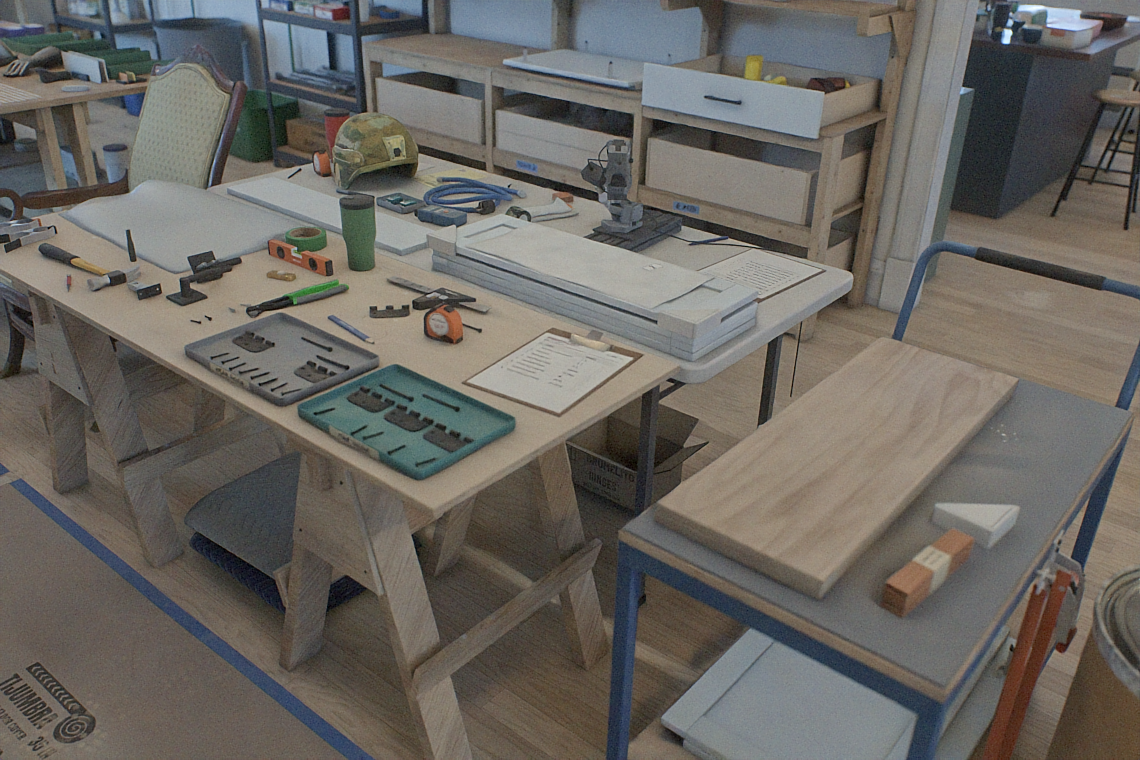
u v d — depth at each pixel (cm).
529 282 232.4
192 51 347.2
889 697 136.4
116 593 254.0
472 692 227.3
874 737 189.3
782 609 144.0
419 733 200.6
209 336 204.9
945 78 383.4
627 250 242.8
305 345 206.5
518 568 267.5
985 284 461.6
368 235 240.7
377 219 279.8
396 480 163.7
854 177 405.5
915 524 162.8
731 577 149.3
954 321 422.6
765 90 369.1
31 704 220.5
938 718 132.4
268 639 240.8
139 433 258.8
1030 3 761.3
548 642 242.5
